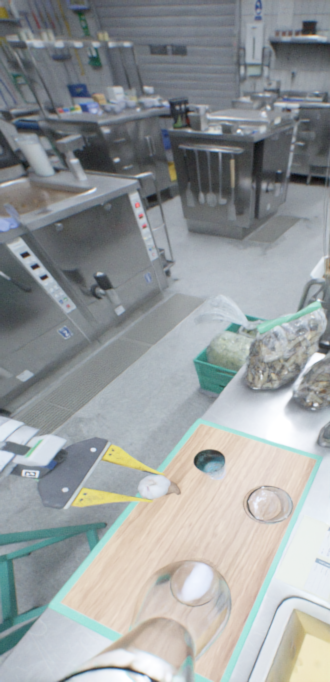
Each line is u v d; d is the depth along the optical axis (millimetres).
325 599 388
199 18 3218
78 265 1388
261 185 2569
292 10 2967
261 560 399
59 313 1431
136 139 2846
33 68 3595
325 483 491
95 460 302
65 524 1211
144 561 398
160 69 3736
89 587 379
